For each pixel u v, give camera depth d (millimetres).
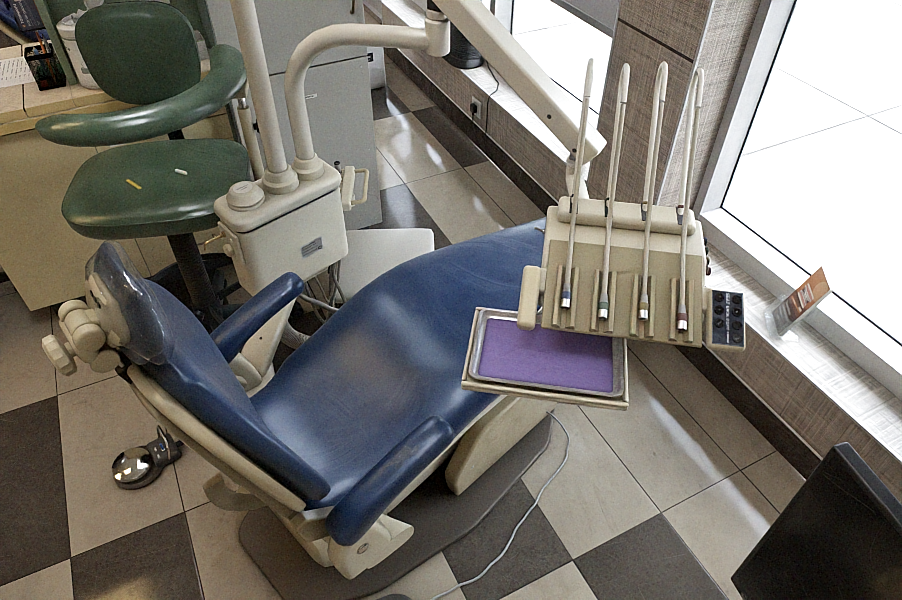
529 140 2748
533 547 1751
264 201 1620
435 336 1552
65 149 1942
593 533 1780
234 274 2528
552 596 1657
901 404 1715
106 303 921
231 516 1808
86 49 1690
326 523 1227
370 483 1235
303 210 1686
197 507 1826
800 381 1810
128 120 1390
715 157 2050
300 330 2317
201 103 1464
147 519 1798
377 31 1403
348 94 2171
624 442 1991
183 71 1768
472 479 1837
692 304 1161
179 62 1748
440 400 1452
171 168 1795
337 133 2247
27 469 1906
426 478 1773
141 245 2265
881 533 593
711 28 1706
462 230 2734
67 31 1766
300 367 1596
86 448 1960
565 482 1892
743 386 2020
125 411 2059
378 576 1669
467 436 1731
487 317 1298
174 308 1281
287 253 1726
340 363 1576
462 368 1482
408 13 3641
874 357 1757
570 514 1820
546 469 1922
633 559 1728
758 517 1815
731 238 2102
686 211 1214
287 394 1555
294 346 2010
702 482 1894
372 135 2318
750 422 2042
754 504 1843
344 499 1233
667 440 1997
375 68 3563
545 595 1659
